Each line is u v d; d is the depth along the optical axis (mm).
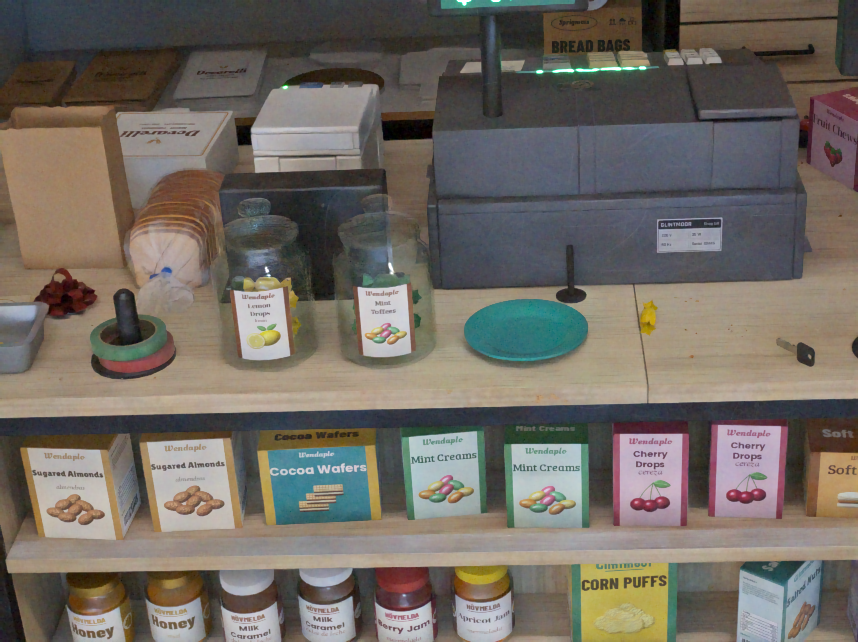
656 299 1742
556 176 1732
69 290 1796
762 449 1704
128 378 1652
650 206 1727
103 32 3713
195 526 1783
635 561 1717
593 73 1846
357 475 1755
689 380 1587
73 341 1731
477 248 1761
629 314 1715
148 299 1810
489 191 1744
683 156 1714
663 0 3203
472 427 1738
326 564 1739
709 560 1712
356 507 1775
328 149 1919
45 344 1729
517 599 1933
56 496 1760
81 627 1849
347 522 1784
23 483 1831
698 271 1761
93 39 3722
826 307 1704
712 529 1735
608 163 1722
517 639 1867
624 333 1679
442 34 3677
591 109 1745
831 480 1718
